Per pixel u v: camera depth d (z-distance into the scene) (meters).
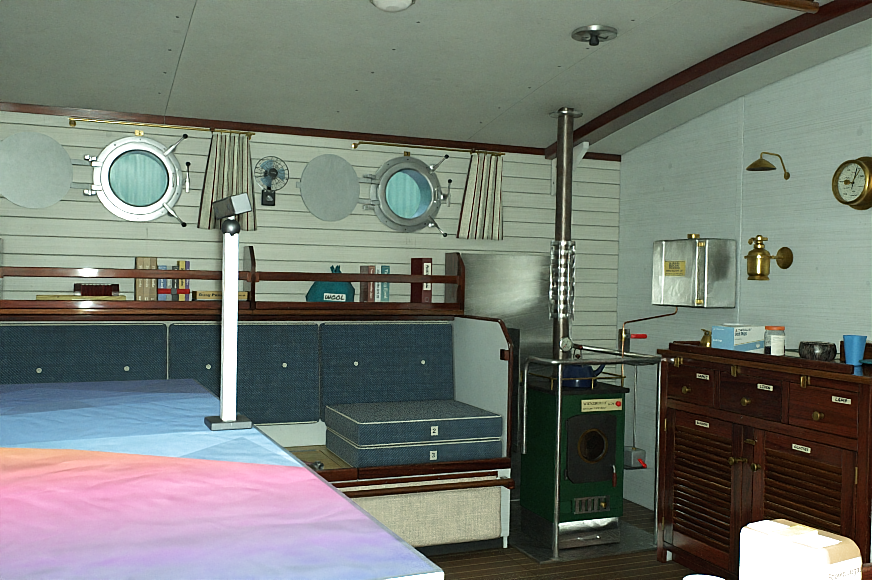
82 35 2.857
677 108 3.839
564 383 3.645
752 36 3.002
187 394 1.605
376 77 3.332
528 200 4.328
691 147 4.003
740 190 3.693
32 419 1.305
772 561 0.820
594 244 4.483
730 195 3.757
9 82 3.232
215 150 3.588
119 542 0.721
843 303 3.191
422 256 4.116
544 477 3.610
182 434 1.207
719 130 3.827
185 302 3.509
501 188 4.110
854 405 2.597
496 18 2.803
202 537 0.739
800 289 3.383
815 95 3.325
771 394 2.911
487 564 3.394
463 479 3.490
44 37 2.862
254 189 3.804
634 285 4.405
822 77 3.294
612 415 3.616
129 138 3.593
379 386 3.940
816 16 2.741
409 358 4.009
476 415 3.575
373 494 3.282
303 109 3.655
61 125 3.501
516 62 3.220
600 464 3.598
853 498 2.597
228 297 1.262
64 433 1.198
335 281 3.759
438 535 3.392
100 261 3.569
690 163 4.008
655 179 4.253
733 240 3.699
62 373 3.439
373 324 3.963
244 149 3.637
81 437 1.172
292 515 0.812
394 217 4.015
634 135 4.217
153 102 3.497
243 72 3.232
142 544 0.717
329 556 0.695
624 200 4.496
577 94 3.607
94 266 3.560
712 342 3.201
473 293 4.211
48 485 0.907
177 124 3.667
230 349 1.269
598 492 3.616
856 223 3.141
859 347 2.872
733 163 3.742
